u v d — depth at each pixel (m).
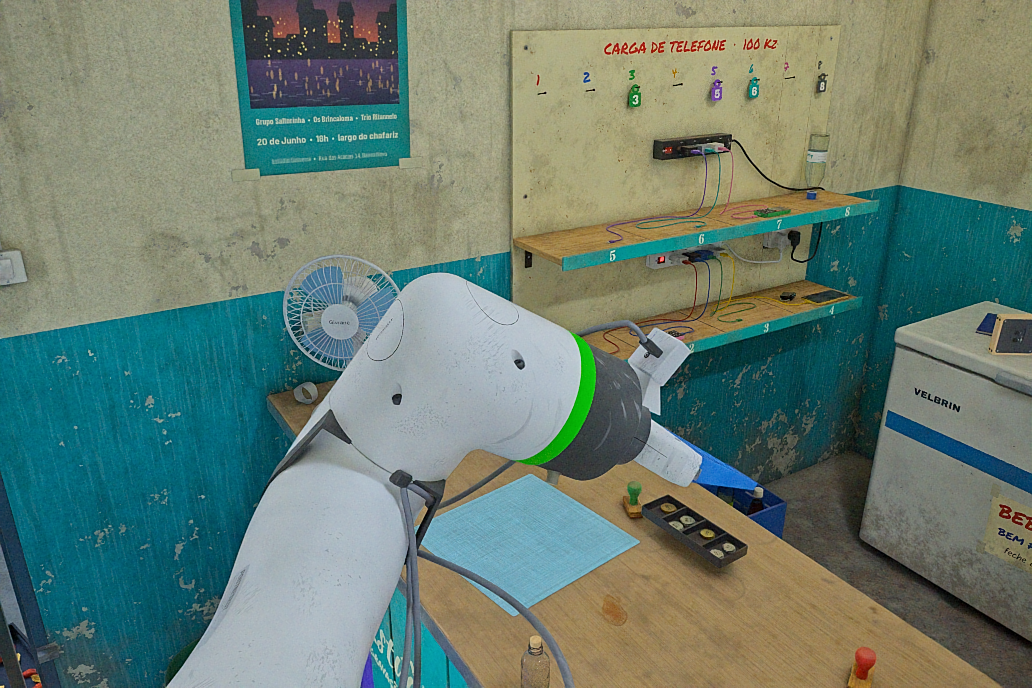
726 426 3.017
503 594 0.480
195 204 1.779
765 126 2.595
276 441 2.070
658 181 2.436
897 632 1.237
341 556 0.469
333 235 1.969
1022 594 2.391
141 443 1.889
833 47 2.640
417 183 2.041
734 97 2.485
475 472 1.661
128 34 1.609
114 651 2.025
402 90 1.939
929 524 2.611
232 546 2.102
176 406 1.904
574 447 0.573
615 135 2.297
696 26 2.338
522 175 2.178
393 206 2.027
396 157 1.987
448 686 1.358
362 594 0.464
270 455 2.074
